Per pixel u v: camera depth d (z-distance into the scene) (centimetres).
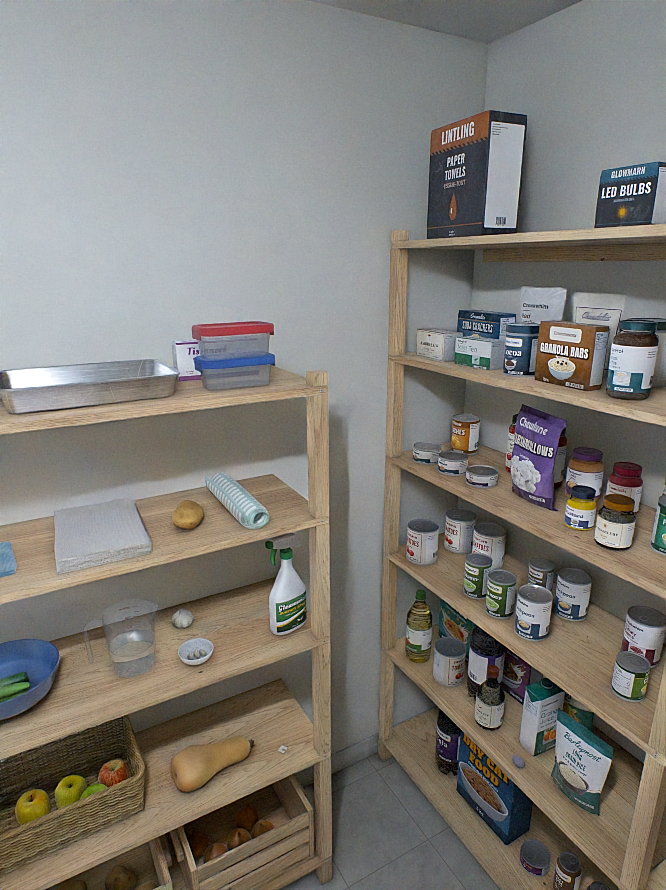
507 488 153.0
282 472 166.7
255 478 161.3
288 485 168.9
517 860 169.3
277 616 145.2
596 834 135.2
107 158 124.0
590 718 156.1
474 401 190.5
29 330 125.4
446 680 182.1
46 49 113.9
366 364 171.1
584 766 138.3
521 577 174.1
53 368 123.2
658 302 131.7
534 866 164.0
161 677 132.7
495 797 173.8
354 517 184.5
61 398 106.0
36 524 133.3
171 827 138.4
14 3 109.6
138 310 135.4
